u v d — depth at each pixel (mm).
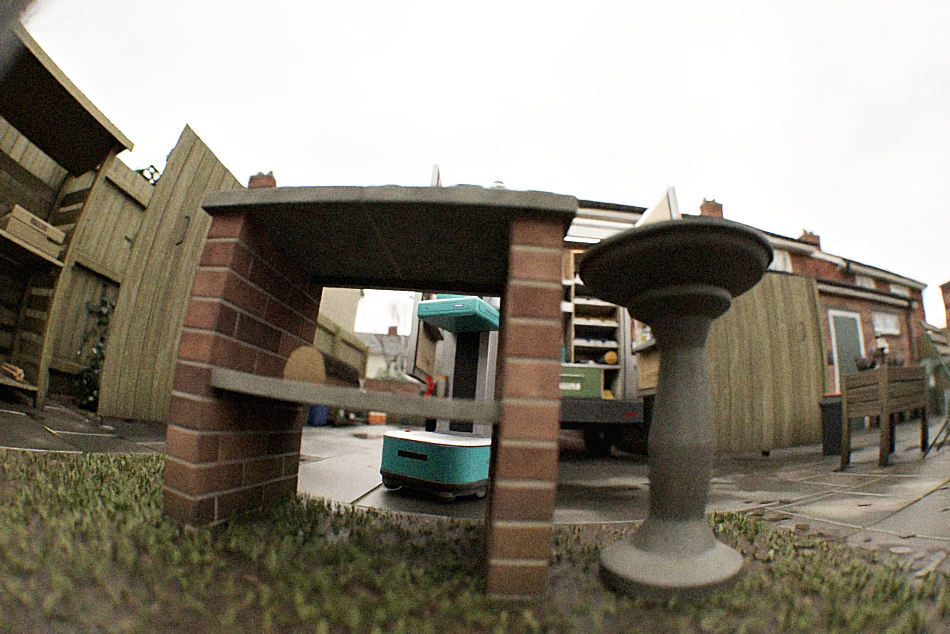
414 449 1383
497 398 940
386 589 547
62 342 1577
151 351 1579
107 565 325
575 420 3005
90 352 1841
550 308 707
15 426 636
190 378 688
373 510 1103
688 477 630
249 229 819
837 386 4245
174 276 1738
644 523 680
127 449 1037
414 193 749
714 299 679
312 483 1337
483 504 1338
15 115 780
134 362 1451
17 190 992
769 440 2523
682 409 676
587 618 481
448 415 678
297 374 770
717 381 2737
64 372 1585
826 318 4572
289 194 763
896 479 838
